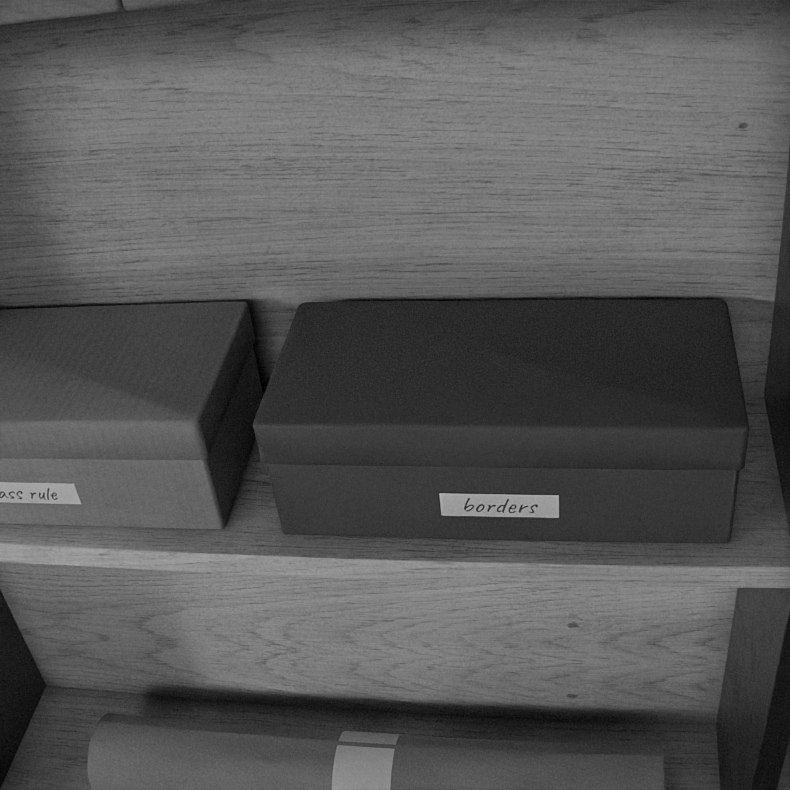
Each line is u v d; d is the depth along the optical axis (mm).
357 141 688
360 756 914
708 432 599
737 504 677
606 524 655
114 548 708
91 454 682
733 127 644
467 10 626
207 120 694
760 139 645
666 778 949
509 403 635
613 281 723
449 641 969
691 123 647
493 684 998
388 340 700
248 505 728
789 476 655
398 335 703
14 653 1048
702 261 703
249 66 667
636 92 640
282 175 711
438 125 674
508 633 951
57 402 686
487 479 647
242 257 755
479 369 665
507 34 631
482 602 931
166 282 777
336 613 968
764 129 641
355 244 735
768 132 642
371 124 680
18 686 1054
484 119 667
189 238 751
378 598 948
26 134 718
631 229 697
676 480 627
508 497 653
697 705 977
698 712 983
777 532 654
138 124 702
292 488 675
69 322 763
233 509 726
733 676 883
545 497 649
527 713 1018
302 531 697
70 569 988
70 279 787
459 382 657
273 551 691
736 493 629
